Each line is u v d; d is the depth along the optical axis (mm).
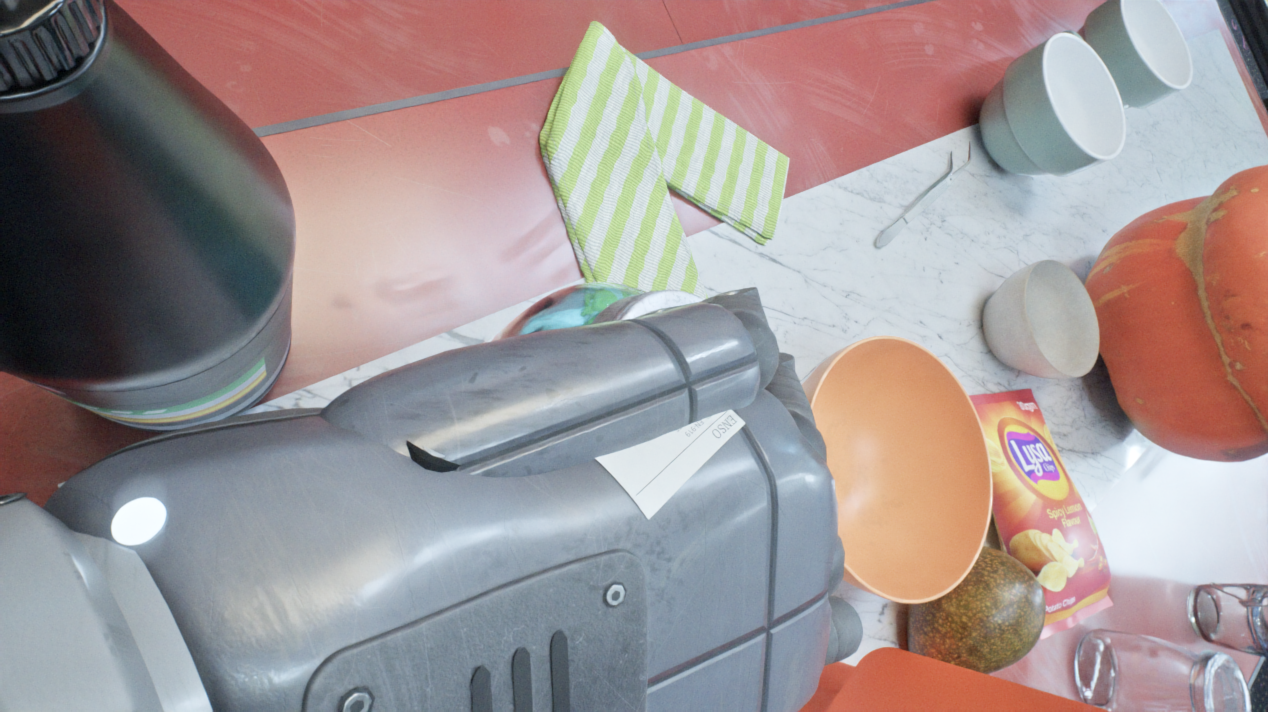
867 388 449
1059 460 533
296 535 67
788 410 116
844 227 512
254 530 66
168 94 121
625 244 408
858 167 536
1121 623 577
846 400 452
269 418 81
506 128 395
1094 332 561
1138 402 570
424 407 80
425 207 362
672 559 88
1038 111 551
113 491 65
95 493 66
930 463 447
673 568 88
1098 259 610
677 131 447
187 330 158
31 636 51
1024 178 646
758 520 96
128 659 53
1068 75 617
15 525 59
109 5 107
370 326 336
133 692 52
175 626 58
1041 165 578
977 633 407
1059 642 534
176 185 129
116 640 54
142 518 63
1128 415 599
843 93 546
